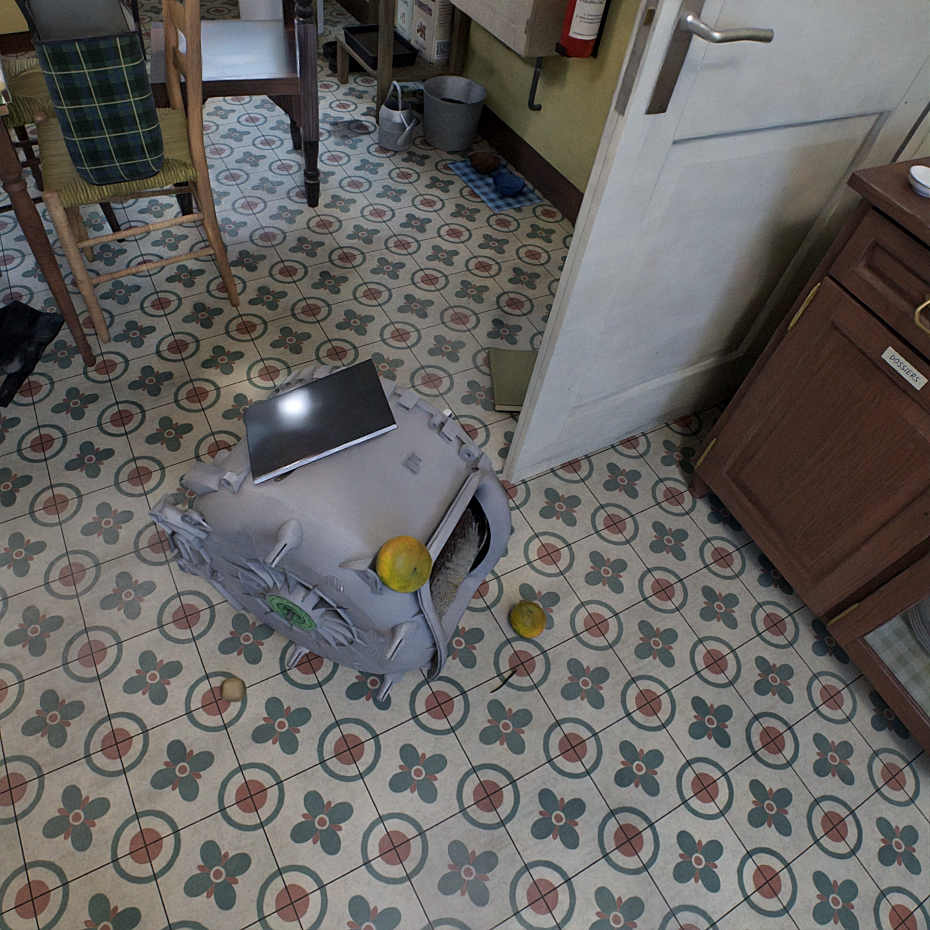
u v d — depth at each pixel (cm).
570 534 159.3
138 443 160.0
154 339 180.5
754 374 136.5
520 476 163.8
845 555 129.3
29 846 108.8
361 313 195.3
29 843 109.0
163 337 181.2
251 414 106.2
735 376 181.8
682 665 143.0
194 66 135.0
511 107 242.0
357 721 128.6
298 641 126.7
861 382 113.1
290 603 107.8
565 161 226.7
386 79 246.3
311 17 174.8
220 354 179.8
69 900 105.1
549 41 198.9
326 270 205.1
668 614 149.8
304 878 111.7
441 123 246.1
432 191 237.7
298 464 97.2
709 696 139.5
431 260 213.7
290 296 196.3
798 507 135.5
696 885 117.7
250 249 207.3
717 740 134.1
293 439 100.1
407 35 266.8
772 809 127.0
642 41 82.5
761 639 148.7
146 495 151.9
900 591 119.5
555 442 158.7
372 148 251.2
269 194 226.0
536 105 226.2
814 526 133.3
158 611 136.4
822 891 119.0
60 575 138.1
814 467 128.5
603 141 95.6
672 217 113.7
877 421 112.9
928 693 132.3
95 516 147.2
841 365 115.6
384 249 214.4
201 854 111.8
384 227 221.5
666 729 134.4
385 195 232.9
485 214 232.8
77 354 174.3
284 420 103.3
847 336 112.6
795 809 127.4
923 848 125.2
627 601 150.6
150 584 139.6
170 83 162.9
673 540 161.7
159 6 314.0
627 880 117.1
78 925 103.2
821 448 125.5
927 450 106.3
